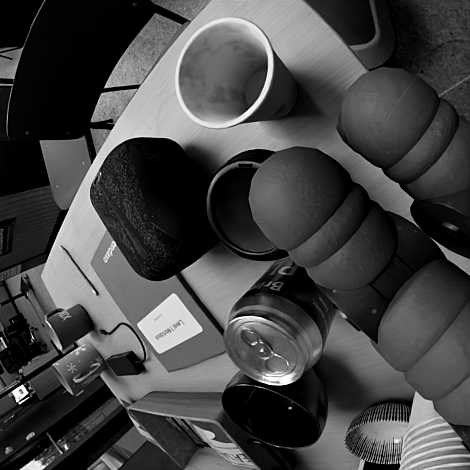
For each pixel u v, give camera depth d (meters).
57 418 1.801
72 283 0.545
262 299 0.152
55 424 1.691
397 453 0.227
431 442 0.123
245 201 0.143
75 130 0.600
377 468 0.246
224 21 0.135
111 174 0.204
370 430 0.261
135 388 0.560
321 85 0.197
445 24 0.554
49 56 0.386
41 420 1.937
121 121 0.317
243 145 0.247
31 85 0.412
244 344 0.157
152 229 0.200
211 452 0.481
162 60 0.261
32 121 0.483
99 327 0.539
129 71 1.212
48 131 0.538
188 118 0.267
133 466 0.763
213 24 0.139
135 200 0.201
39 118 0.492
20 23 0.727
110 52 0.476
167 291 0.352
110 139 0.337
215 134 0.258
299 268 0.184
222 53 0.173
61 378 0.555
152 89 0.279
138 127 0.305
